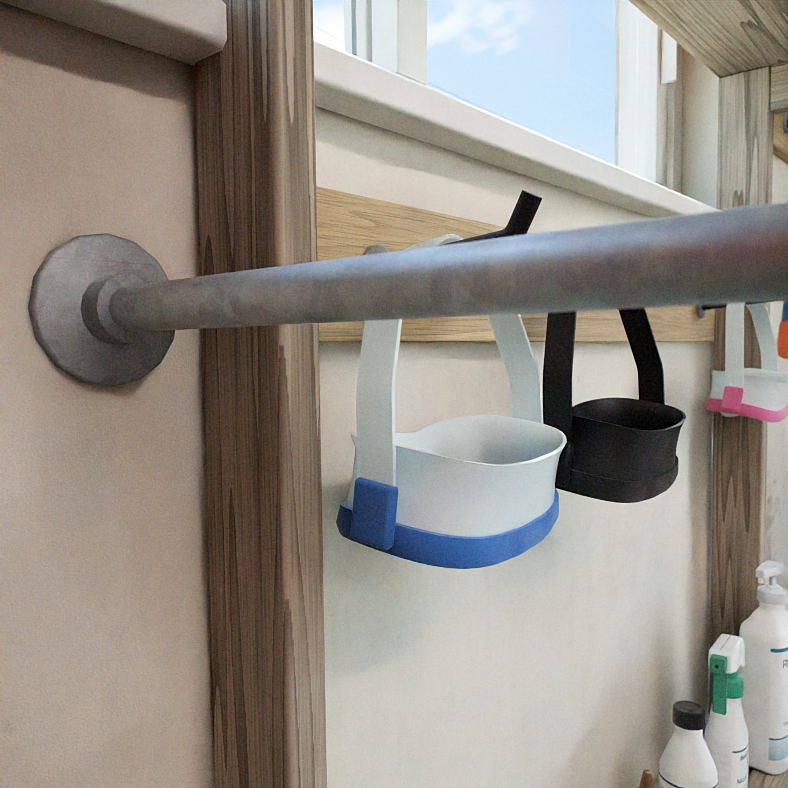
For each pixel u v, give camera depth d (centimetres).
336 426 46.5
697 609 99.9
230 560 37.2
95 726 34.9
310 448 35.4
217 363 37.0
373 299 22.1
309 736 35.9
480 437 48.9
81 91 33.4
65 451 33.4
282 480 34.3
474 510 36.5
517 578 63.8
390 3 59.4
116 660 35.6
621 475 51.7
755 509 97.2
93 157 33.9
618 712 81.0
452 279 20.0
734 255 15.2
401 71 59.6
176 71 37.0
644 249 16.5
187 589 38.5
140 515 36.3
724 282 15.6
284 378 34.0
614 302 17.5
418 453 35.4
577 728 73.5
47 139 32.3
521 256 18.6
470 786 59.3
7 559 31.6
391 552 36.0
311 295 23.8
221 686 38.4
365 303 22.4
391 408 34.8
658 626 89.2
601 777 78.2
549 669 68.7
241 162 34.9
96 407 34.4
